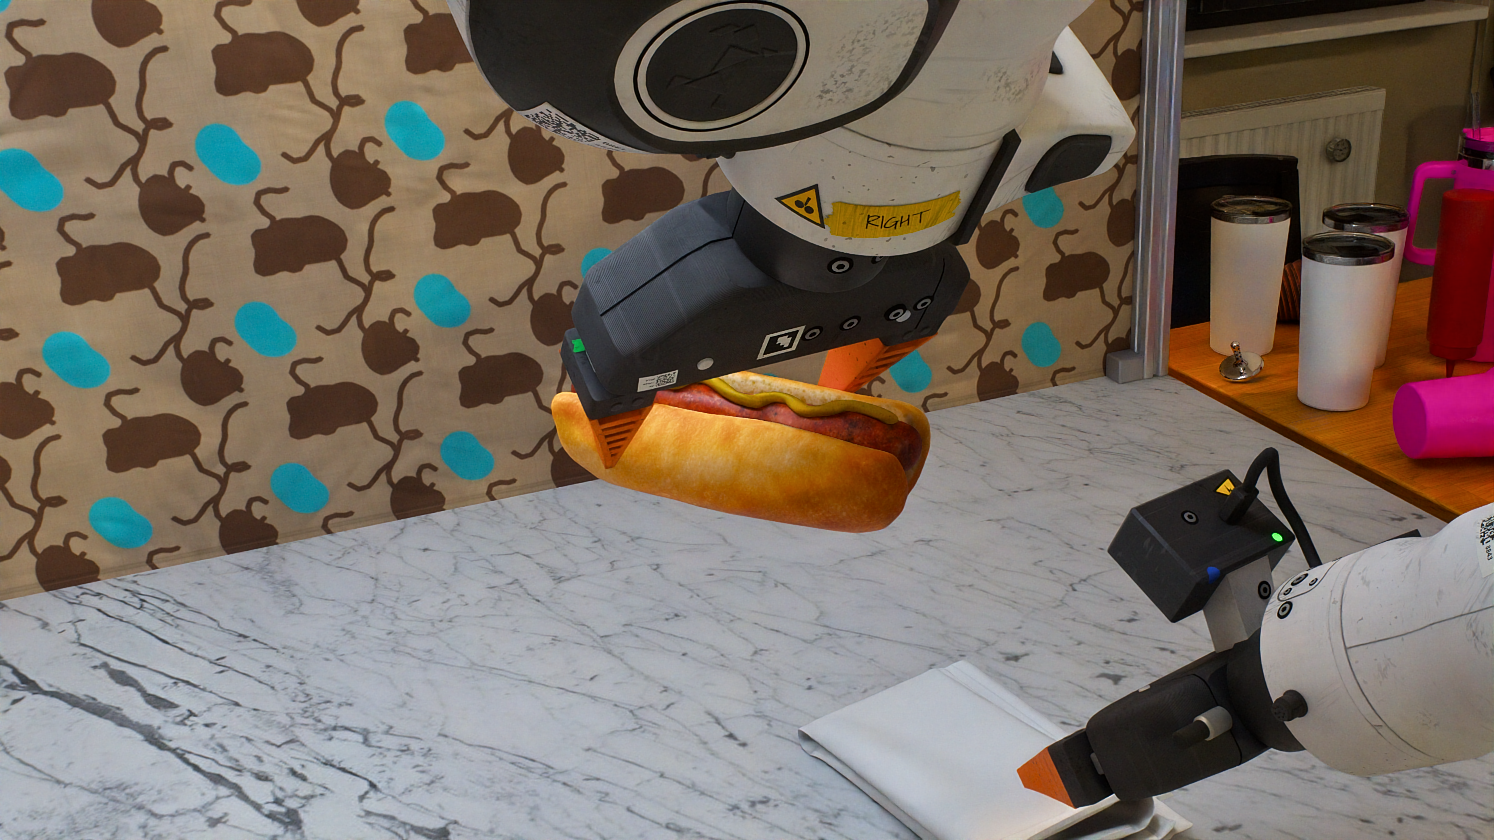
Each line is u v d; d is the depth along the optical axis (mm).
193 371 1177
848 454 515
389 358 1228
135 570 1219
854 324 481
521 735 955
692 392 552
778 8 276
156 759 959
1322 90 3266
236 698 1023
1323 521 1158
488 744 948
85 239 1113
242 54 1104
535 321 1261
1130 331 1482
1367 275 1401
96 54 1071
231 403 1196
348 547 1239
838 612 1077
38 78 1063
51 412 1151
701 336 444
